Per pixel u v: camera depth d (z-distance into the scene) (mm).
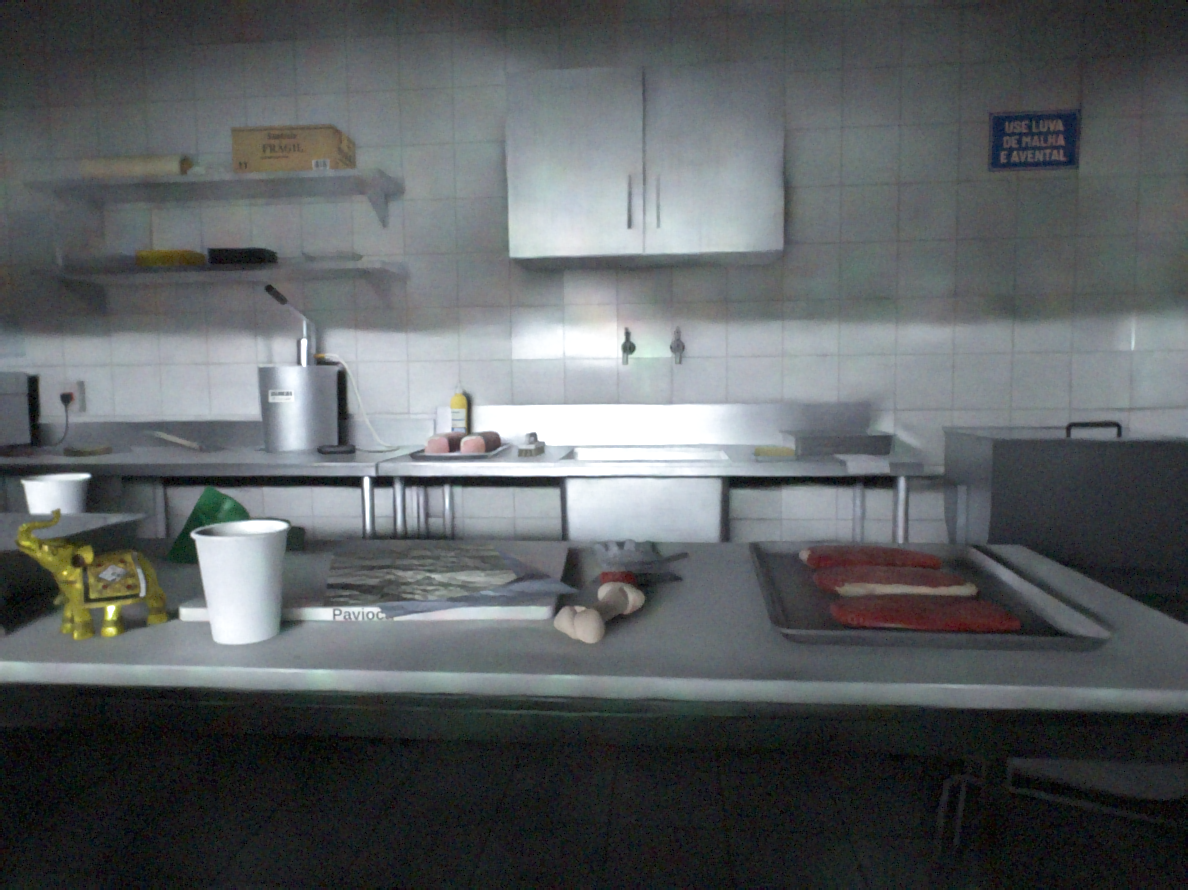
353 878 1865
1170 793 1317
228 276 2949
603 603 802
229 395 3139
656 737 677
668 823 2079
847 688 658
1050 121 2777
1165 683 648
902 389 2897
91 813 2160
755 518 2984
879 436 2465
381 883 1845
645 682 674
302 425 2796
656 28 2876
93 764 2438
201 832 2063
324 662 719
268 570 776
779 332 2921
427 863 1920
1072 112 2768
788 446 2609
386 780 2320
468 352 3035
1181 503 2305
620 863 1911
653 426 2974
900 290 2870
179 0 3031
